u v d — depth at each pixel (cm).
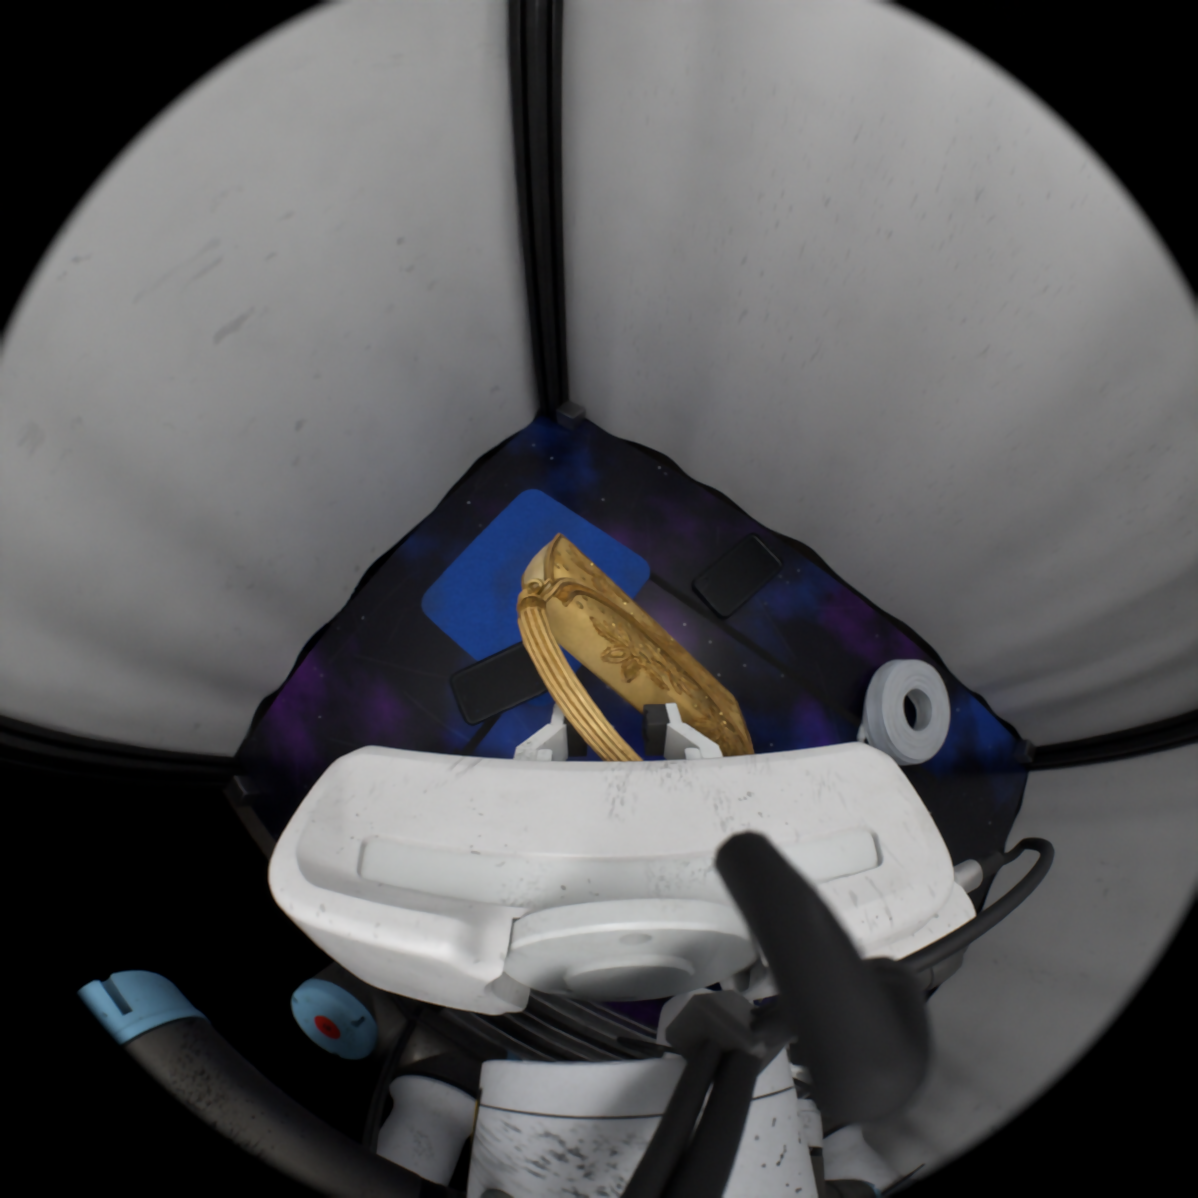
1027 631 37.4
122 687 22.5
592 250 38.9
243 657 40.3
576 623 21.8
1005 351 20.0
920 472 37.3
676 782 11.1
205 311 16.0
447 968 5.2
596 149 25.6
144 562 22.2
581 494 63.9
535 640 17.0
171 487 21.8
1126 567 19.4
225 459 26.6
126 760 21.3
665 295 41.2
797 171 19.5
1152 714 19.8
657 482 65.6
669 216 31.2
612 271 40.6
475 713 50.4
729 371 44.7
